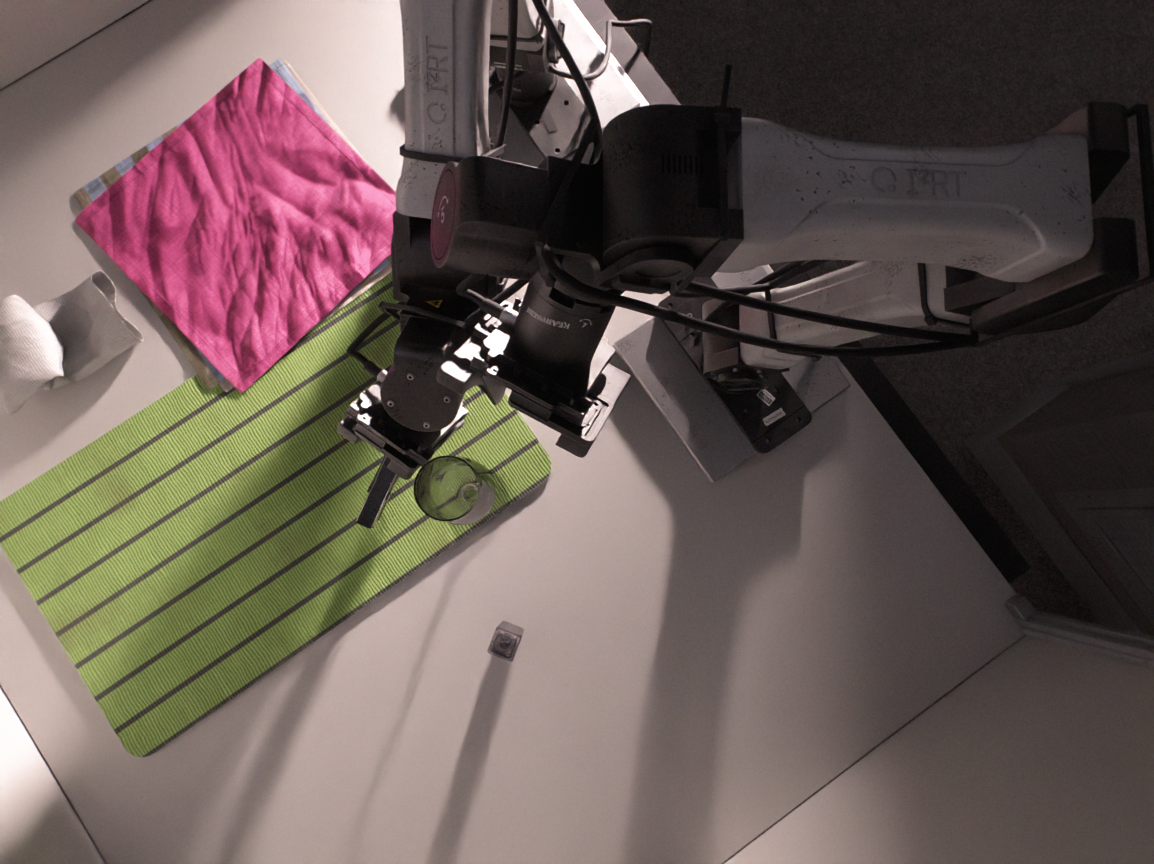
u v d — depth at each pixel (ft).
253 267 2.689
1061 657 2.326
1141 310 5.285
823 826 2.312
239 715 2.522
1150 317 5.279
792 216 1.162
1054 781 1.872
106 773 2.498
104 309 2.589
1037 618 2.514
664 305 2.619
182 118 2.763
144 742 2.500
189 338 2.657
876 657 2.561
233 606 2.552
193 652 2.534
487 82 1.632
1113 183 5.391
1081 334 5.261
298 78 2.781
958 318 1.609
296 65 2.791
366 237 2.705
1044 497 4.799
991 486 5.134
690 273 1.236
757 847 2.438
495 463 2.616
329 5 2.819
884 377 2.683
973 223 1.201
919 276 1.610
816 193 1.171
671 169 1.150
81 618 2.544
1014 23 5.526
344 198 2.722
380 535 2.584
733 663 2.554
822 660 2.558
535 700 2.535
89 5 2.695
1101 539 4.493
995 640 2.571
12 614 2.555
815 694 2.545
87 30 2.770
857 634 2.569
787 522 2.611
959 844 1.882
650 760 2.516
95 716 2.518
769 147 1.172
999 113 5.446
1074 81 5.478
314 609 2.553
